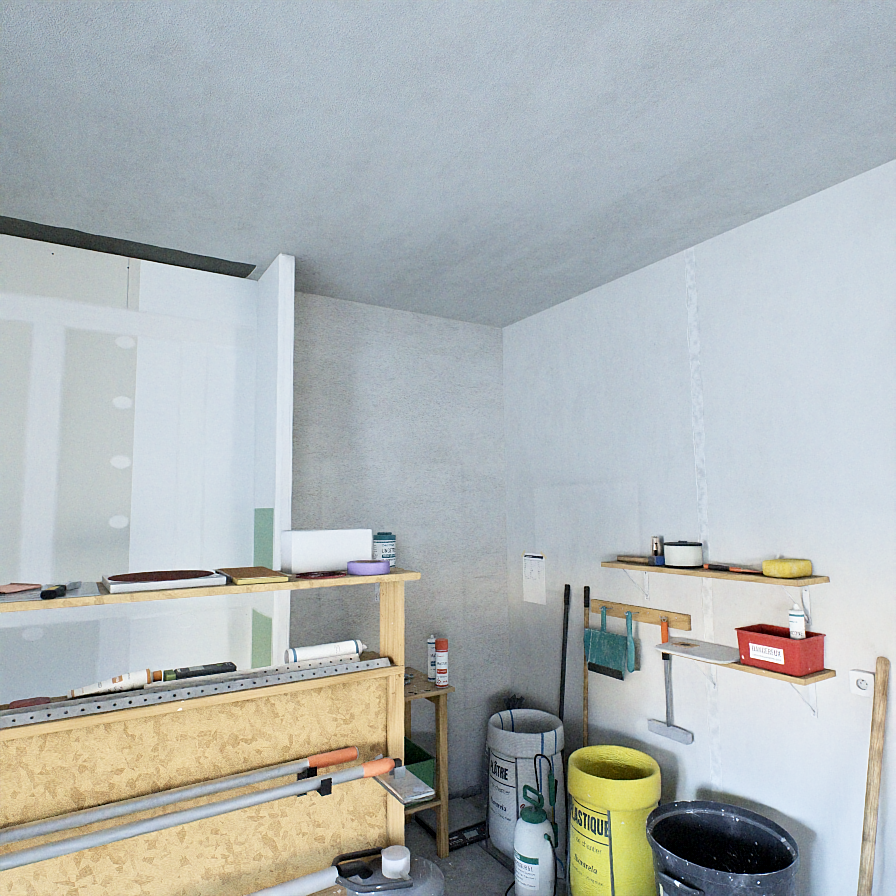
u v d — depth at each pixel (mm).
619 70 1692
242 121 1895
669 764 2836
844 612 2223
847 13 1504
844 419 2250
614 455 3204
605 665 3079
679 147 2058
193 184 2257
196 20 1503
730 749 2580
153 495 2848
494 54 1627
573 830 2551
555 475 3591
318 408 3375
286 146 2027
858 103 1843
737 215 2546
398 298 3502
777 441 2462
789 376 2431
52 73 1679
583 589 3357
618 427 3189
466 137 1989
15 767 1228
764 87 1767
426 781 3029
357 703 1615
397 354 3667
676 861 2034
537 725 3249
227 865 1416
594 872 2430
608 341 3274
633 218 2562
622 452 3158
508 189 2317
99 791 1299
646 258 2977
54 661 2593
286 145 2022
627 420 3138
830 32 1564
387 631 1732
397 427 3623
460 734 3664
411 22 1517
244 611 3015
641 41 1587
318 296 3433
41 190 2286
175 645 2841
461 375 3898
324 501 3346
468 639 3752
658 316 2997
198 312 3026
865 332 2202
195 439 2966
